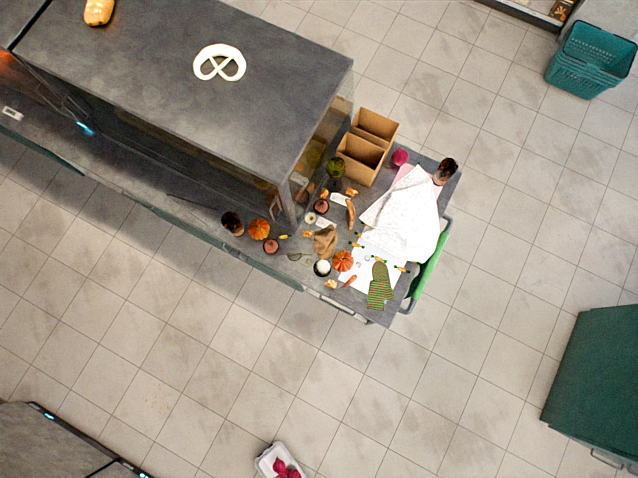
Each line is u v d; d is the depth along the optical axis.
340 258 1.556
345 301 1.583
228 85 1.179
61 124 1.780
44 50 1.216
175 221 2.184
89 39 1.223
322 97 1.166
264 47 1.208
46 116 1.791
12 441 1.854
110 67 1.199
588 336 2.239
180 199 1.691
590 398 1.984
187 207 1.682
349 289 1.594
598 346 2.117
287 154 1.125
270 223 1.661
